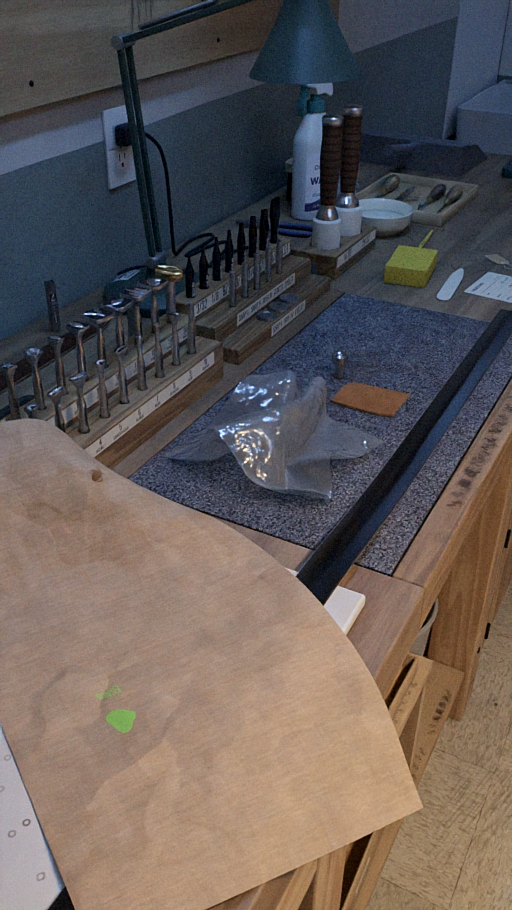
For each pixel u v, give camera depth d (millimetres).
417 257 1412
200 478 920
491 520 1487
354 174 1431
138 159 1217
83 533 759
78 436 892
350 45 1988
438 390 1091
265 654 681
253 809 574
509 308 1313
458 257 1500
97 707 641
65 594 734
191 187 1544
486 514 1486
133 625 713
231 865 543
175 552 774
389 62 2229
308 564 778
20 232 1186
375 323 1263
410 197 1758
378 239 1577
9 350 1176
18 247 1191
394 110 2356
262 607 728
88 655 683
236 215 1690
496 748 1713
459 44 2702
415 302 1330
